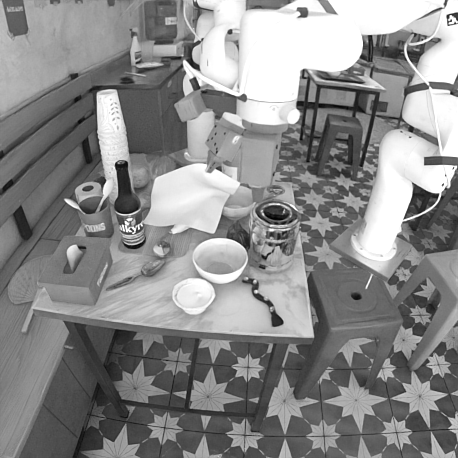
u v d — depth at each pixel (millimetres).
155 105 1773
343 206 2316
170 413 1140
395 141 638
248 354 1372
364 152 2752
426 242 2004
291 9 398
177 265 773
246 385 1250
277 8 5178
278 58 337
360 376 1269
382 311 1017
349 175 2700
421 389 1193
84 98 1597
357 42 350
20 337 882
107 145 850
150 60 2296
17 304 983
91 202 835
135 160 1814
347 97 4090
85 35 1585
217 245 771
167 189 863
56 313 641
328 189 2500
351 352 1370
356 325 974
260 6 4978
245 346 1404
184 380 1260
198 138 1118
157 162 1991
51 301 663
